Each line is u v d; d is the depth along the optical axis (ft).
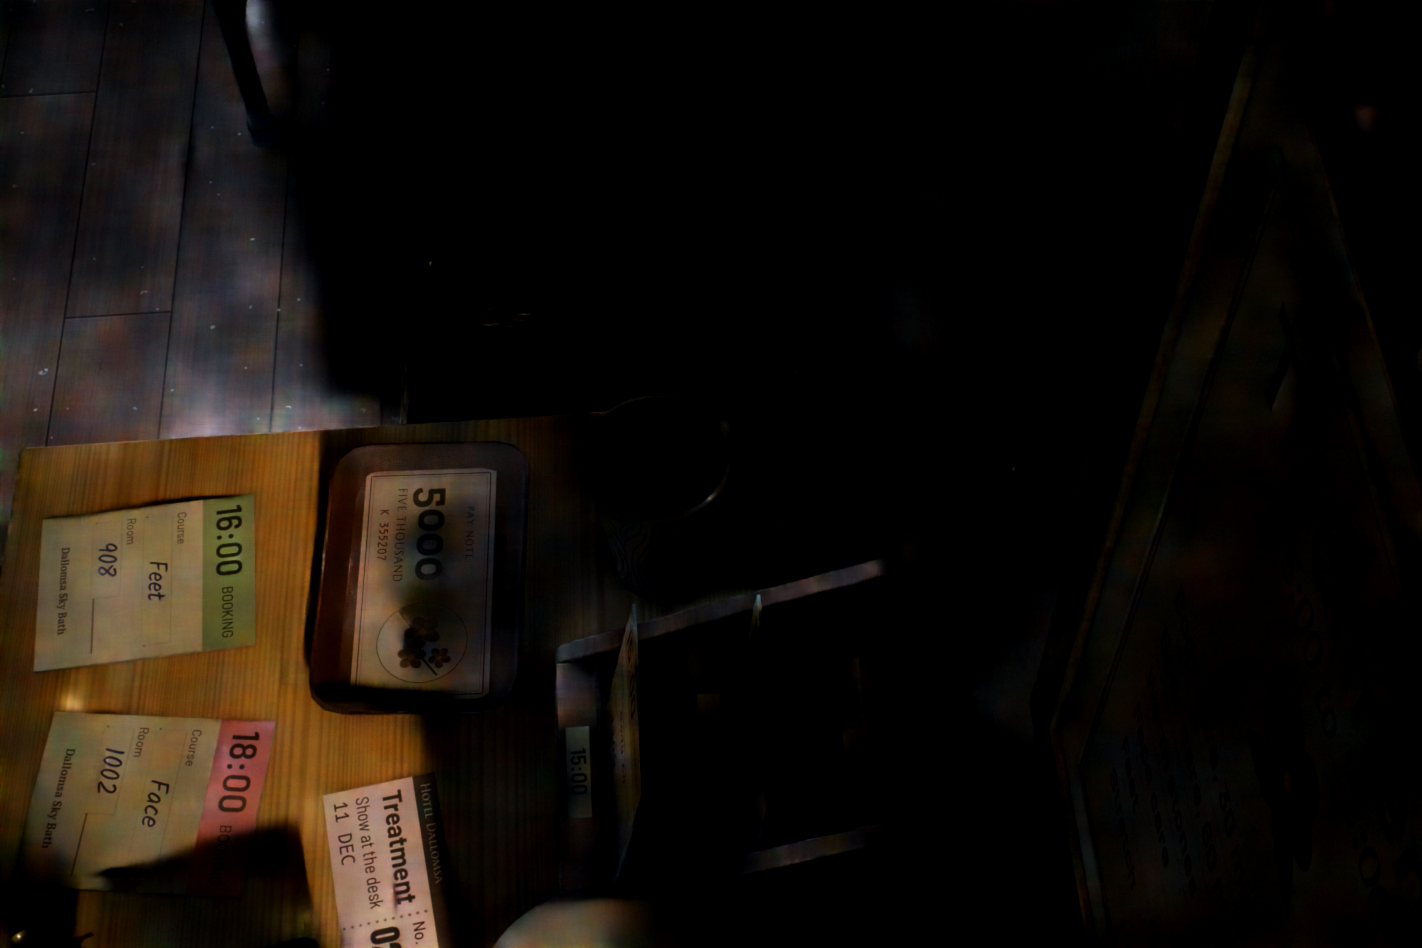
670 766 3.425
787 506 3.757
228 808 3.435
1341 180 1.194
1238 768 1.554
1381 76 1.179
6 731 3.530
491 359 6.913
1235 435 1.504
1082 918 2.177
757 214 7.487
